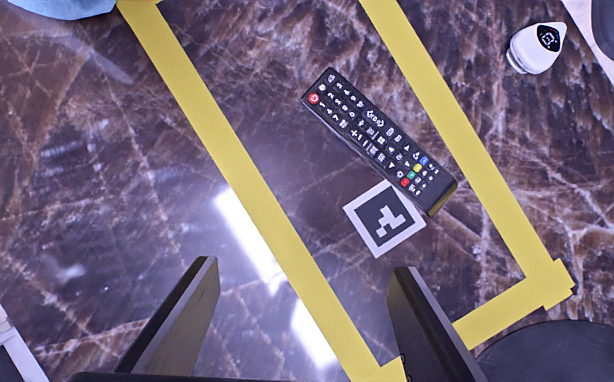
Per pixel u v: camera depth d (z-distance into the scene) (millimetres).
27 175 300
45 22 302
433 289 310
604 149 315
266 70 307
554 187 313
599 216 314
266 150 306
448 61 311
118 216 302
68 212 301
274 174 306
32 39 301
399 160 286
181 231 304
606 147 315
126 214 303
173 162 304
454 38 312
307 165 307
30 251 300
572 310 313
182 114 304
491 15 313
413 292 101
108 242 302
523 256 312
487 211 311
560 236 313
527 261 312
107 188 302
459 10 312
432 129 311
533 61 290
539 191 313
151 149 304
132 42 304
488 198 311
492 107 312
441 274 310
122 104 303
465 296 311
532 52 291
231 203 305
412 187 287
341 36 309
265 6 307
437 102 311
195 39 305
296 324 306
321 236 307
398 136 287
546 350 310
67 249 301
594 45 1046
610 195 315
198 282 100
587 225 314
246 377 305
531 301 312
